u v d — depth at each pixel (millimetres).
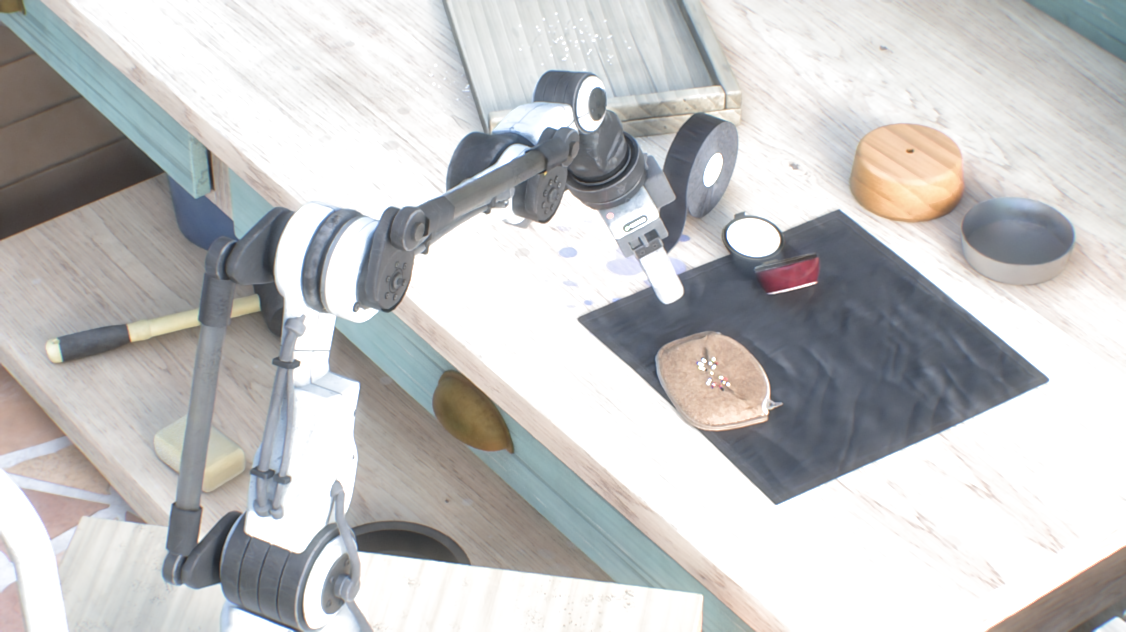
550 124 1762
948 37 2424
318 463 1586
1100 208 2218
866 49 2408
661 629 1875
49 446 3342
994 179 2251
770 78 2371
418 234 1533
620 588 1908
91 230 3394
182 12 2463
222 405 3126
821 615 1849
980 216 2188
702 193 2189
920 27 2437
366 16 2454
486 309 2116
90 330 3194
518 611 1890
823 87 2360
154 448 3067
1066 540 1905
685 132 2164
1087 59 2396
